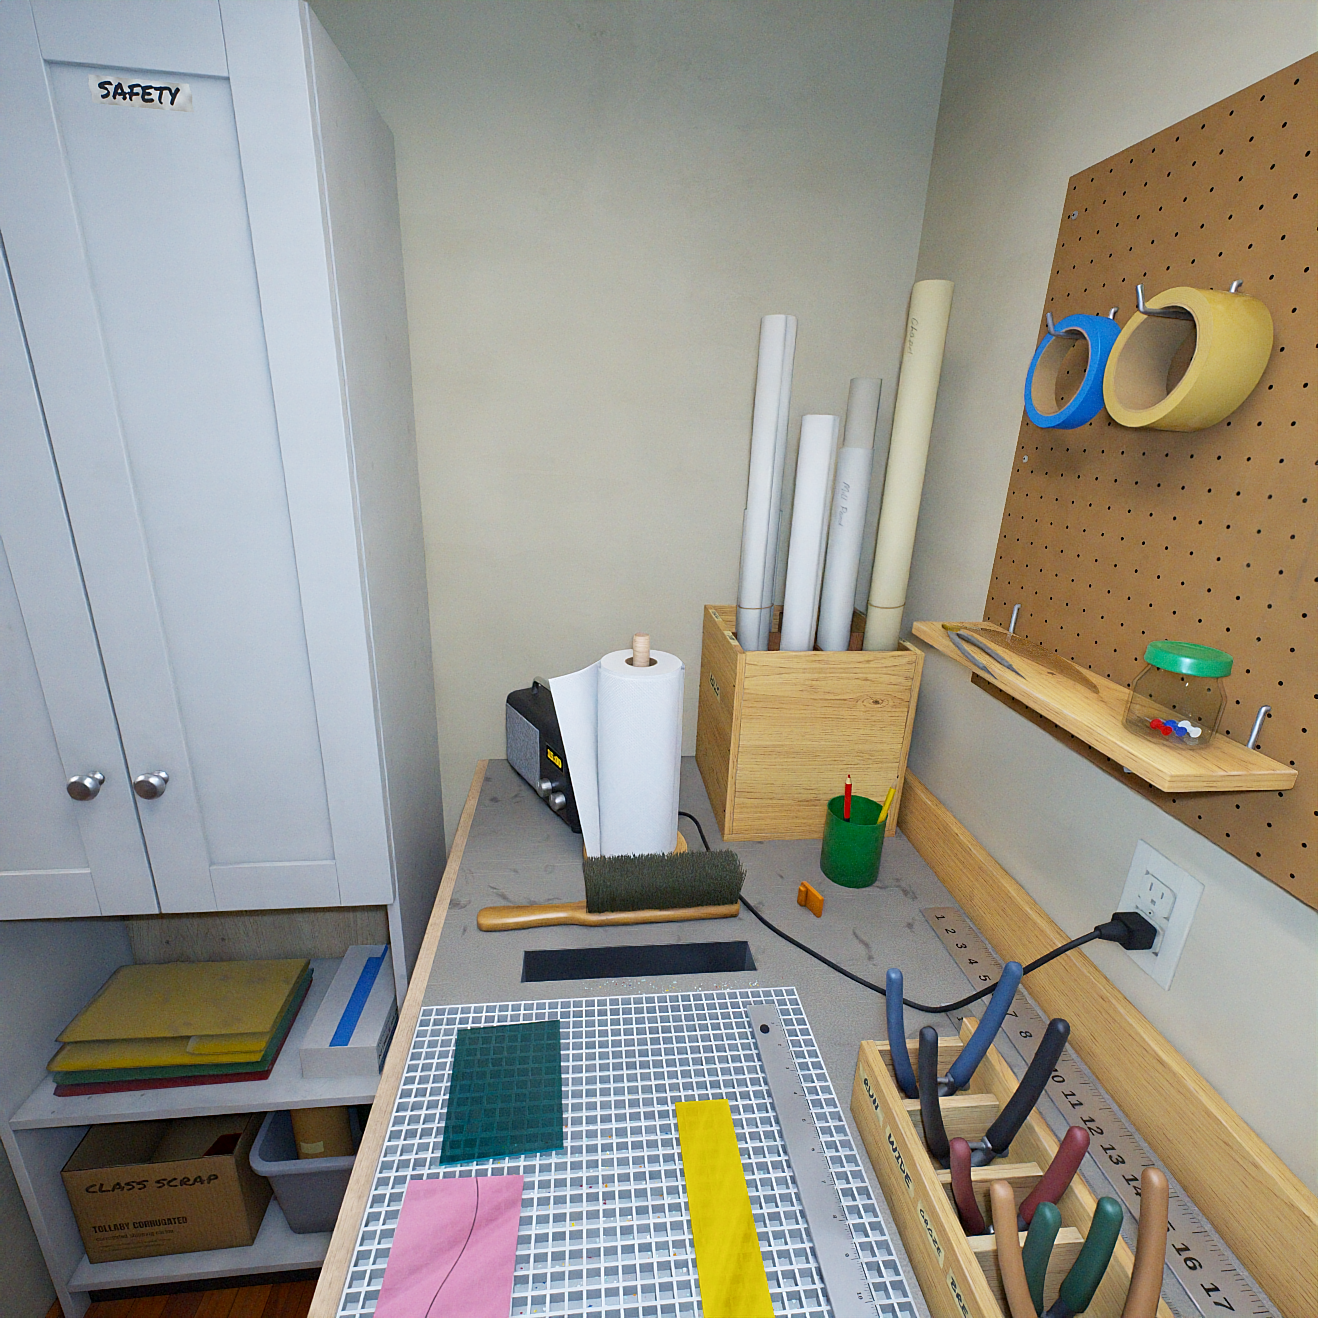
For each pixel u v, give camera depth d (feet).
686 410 3.657
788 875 3.134
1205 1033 1.909
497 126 3.173
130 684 2.684
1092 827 2.325
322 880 3.048
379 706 2.885
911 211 3.465
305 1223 3.963
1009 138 2.785
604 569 3.885
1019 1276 1.295
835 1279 1.594
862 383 3.387
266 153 2.192
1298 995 1.664
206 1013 3.724
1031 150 2.649
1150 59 2.100
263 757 2.863
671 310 3.494
